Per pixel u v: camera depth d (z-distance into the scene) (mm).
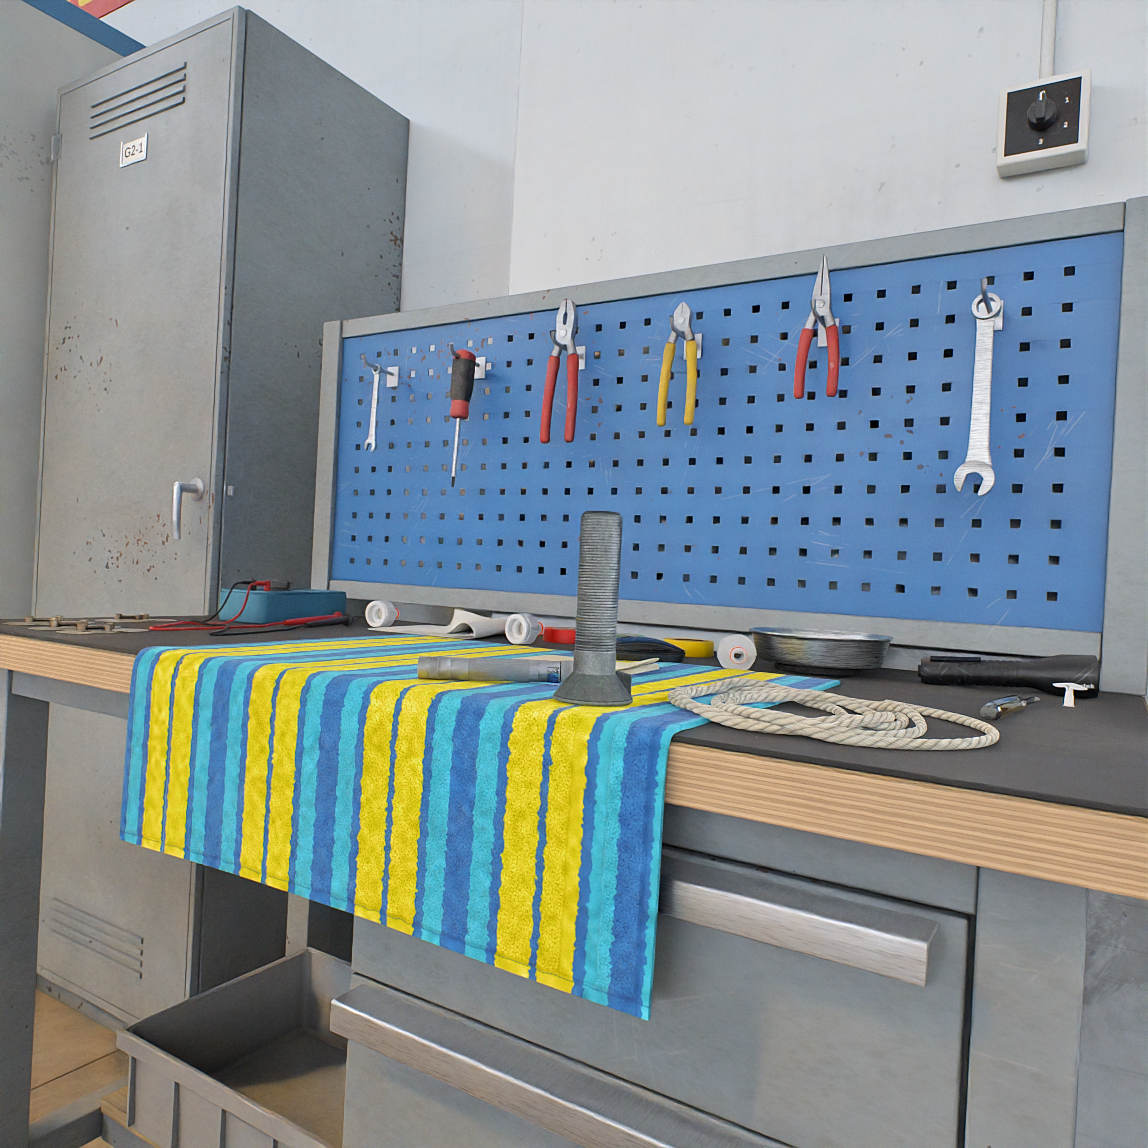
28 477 1751
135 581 1534
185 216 1482
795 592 1053
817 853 511
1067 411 906
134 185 1564
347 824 641
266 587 1209
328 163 1593
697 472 1124
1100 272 893
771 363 1075
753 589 1081
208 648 823
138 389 1543
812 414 1047
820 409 1042
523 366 1274
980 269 953
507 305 1285
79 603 1627
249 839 697
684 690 635
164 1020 1101
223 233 1427
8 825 1006
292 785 672
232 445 1447
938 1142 472
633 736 523
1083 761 499
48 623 1016
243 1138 940
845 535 1023
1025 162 933
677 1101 557
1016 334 933
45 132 1749
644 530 1163
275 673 696
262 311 1485
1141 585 860
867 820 453
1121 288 876
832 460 1033
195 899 1429
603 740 531
